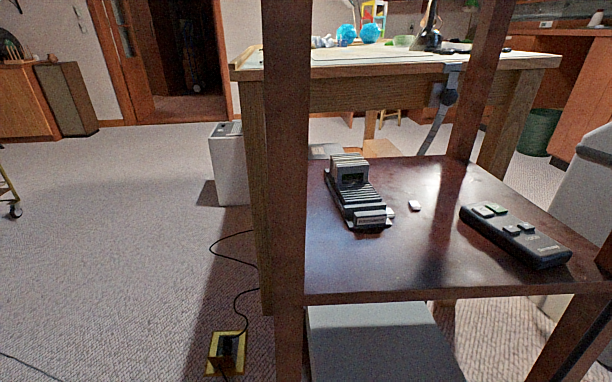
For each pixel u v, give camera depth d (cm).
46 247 155.8
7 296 127.1
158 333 108.6
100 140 312.2
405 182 50.3
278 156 22.4
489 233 36.2
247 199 181.6
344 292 30.1
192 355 100.7
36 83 290.2
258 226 91.8
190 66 503.2
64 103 301.9
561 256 31.2
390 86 73.5
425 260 33.7
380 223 39.3
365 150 142.7
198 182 216.2
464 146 56.5
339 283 31.2
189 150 275.4
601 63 175.6
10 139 312.4
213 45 720.9
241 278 131.0
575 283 30.1
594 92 180.2
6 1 292.3
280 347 33.4
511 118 76.6
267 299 108.5
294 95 20.3
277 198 24.1
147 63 503.9
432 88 71.1
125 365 98.5
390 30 313.6
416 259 33.9
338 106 75.7
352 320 63.2
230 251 147.3
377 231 38.7
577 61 228.5
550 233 37.0
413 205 43.1
